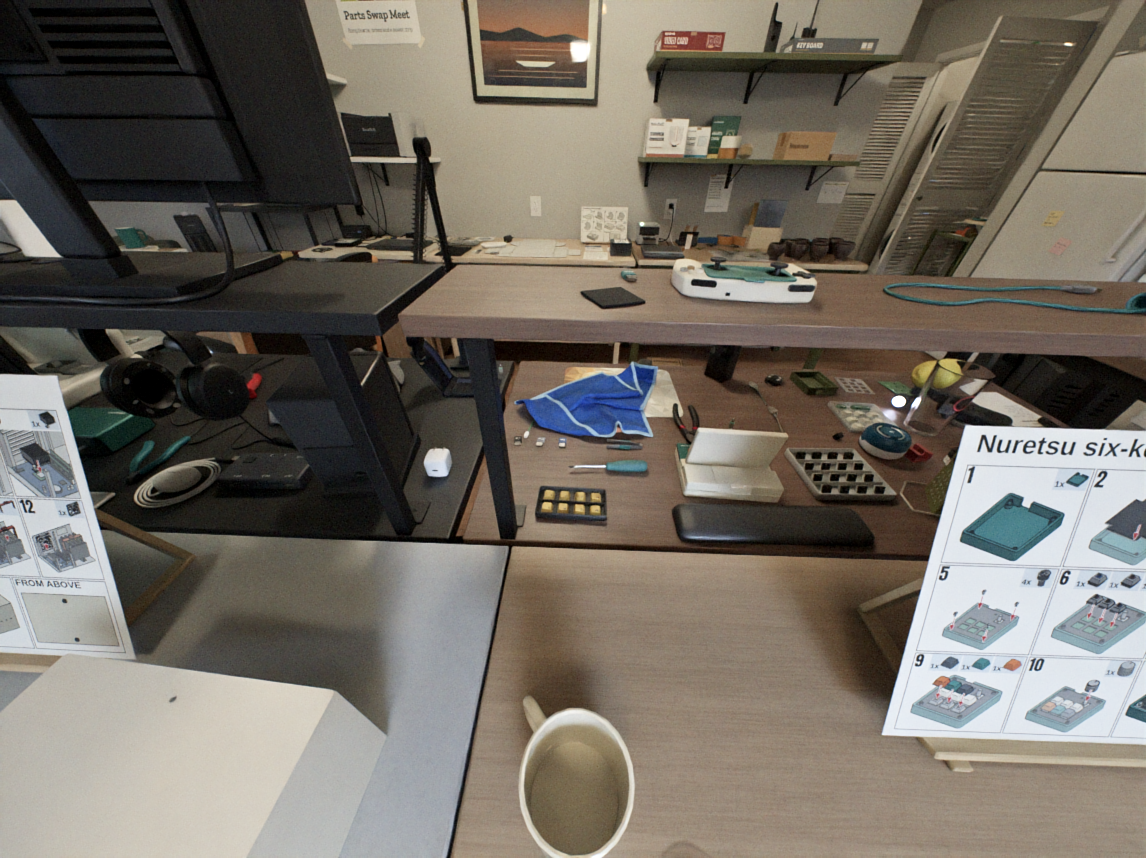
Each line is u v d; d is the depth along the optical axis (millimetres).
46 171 322
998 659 319
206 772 231
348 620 431
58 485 339
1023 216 2229
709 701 371
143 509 584
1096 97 1915
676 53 1718
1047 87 2621
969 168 2889
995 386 947
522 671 391
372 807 307
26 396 321
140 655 397
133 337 1974
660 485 643
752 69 1924
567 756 331
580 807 305
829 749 342
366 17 1908
